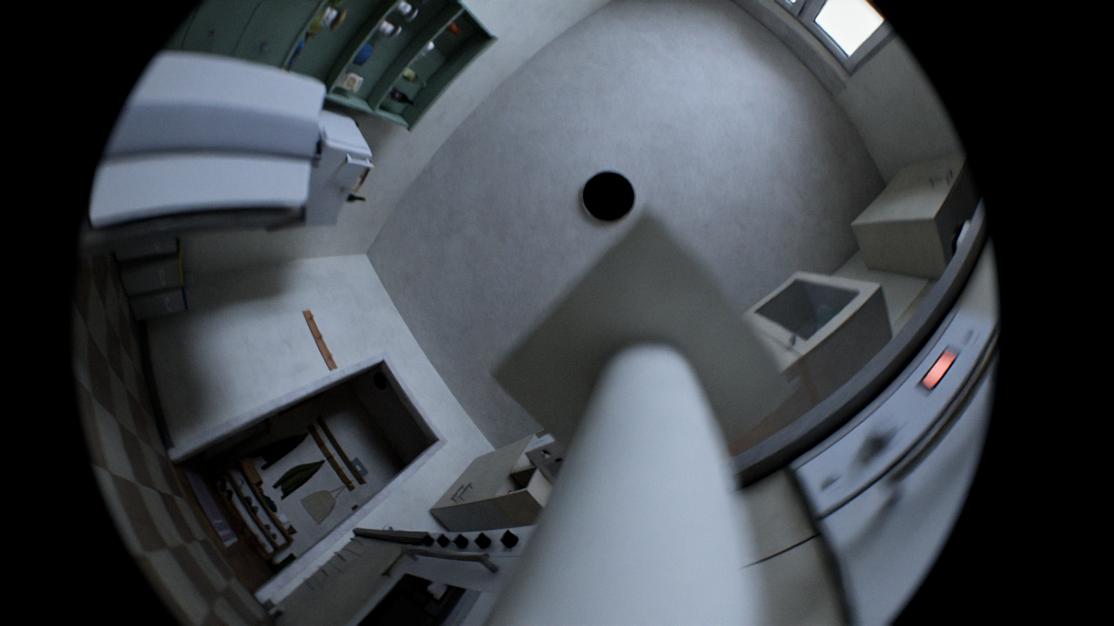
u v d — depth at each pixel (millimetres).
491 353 2388
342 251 2382
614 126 1571
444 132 1951
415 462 1921
